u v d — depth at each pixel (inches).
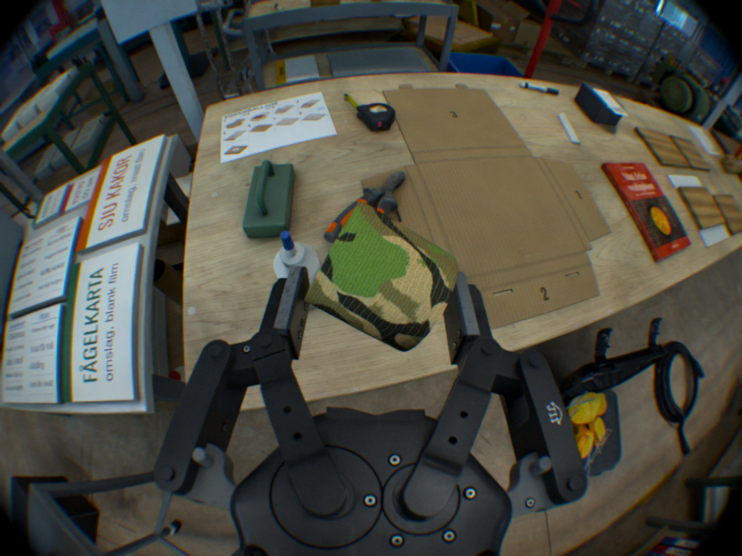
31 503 8.96
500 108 25.73
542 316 17.50
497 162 22.35
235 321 17.06
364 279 4.67
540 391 3.71
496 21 79.89
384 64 46.94
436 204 20.41
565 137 24.75
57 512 9.96
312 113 24.30
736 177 29.60
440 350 16.67
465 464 3.12
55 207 21.95
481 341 4.34
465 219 19.99
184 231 45.38
